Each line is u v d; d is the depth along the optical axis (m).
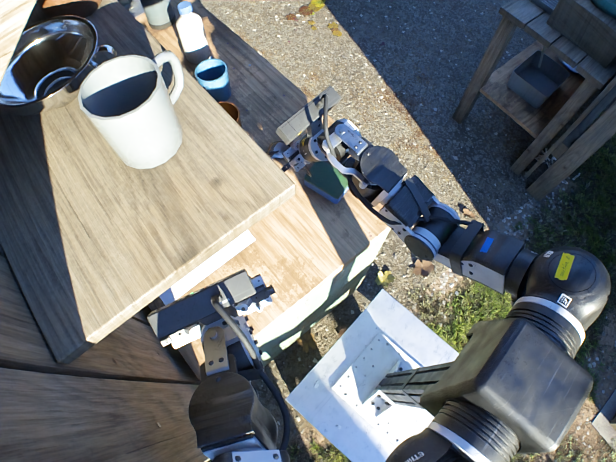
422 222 0.608
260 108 0.980
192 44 0.973
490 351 0.399
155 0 1.002
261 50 2.225
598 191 1.878
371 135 1.990
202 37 0.974
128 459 0.322
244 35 2.277
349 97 2.087
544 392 0.365
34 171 0.400
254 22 2.325
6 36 0.184
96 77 0.346
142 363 0.565
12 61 0.416
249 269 0.817
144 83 0.380
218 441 0.319
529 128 1.686
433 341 1.133
